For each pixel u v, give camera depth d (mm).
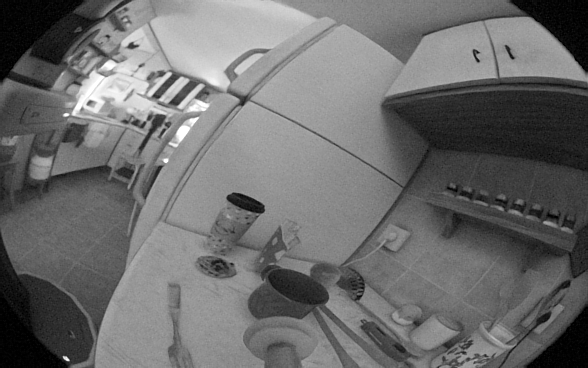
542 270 145
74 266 547
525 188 279
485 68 183
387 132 532
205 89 2575
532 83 103
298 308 196
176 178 392
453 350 125
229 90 377
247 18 724
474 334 128
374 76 463
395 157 569
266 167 453
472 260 326
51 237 553
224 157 415
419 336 218
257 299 218
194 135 378
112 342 56
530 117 176
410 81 389
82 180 1412
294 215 514
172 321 142
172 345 99
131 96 2245
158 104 2481
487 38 155
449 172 521
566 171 162
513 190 311
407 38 556
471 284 286
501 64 145
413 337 227
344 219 573
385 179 580
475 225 372
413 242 505
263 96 397
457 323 219
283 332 75
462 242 379
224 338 150
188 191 409
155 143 2244
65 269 469
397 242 527
